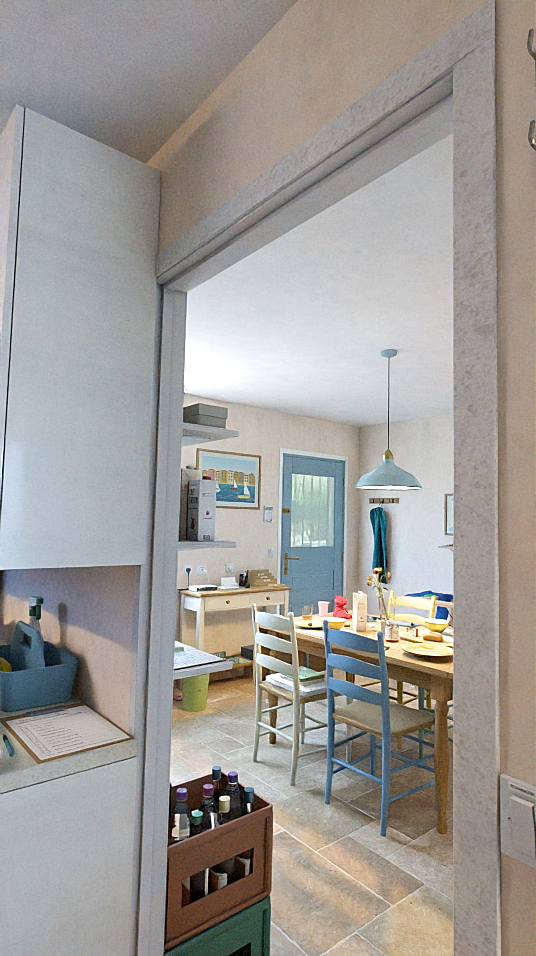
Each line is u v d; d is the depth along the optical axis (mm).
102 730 1353
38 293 1206
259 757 3260
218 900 1556
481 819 630
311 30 978
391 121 828
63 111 1309
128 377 1334
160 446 1399
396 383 4180
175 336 1454
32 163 1209
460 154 710
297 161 971
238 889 1601
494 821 618
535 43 650
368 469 5999
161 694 1386
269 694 3476
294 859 2289
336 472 5875
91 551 1258
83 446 1256
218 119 1211
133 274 1353
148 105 1284
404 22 810
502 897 615
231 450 5005
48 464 1204
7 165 1217
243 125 1131
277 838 2437
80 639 1643
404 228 1977
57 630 1804
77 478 1244
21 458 1169
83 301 1270
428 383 4156
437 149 1555
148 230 1385
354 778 3024
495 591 636
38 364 1200
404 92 790
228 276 2404
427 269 2291
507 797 609
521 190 652
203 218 1234
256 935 1635
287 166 992
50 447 1209
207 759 3216
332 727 2773
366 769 3137
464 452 678
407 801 2788
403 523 5590
